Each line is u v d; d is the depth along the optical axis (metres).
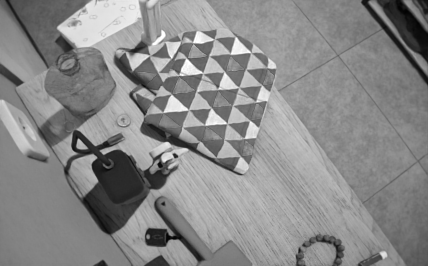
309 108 1.640
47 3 1.625
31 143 0.467
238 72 0.678
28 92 0.645
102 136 0.642
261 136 0.668
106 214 0.618
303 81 1.661
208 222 0.631
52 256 0.326
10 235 0.275
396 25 1.682
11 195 0.331
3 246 0.252
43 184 0.452
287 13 1.719
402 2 1.647
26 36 1.526
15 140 0.452
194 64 0.651
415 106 1.691
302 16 1.723
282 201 0.649
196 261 0.617
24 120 0.509
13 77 0.652
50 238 0.352
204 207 0.635
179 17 0.697
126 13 1.488
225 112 0.663
